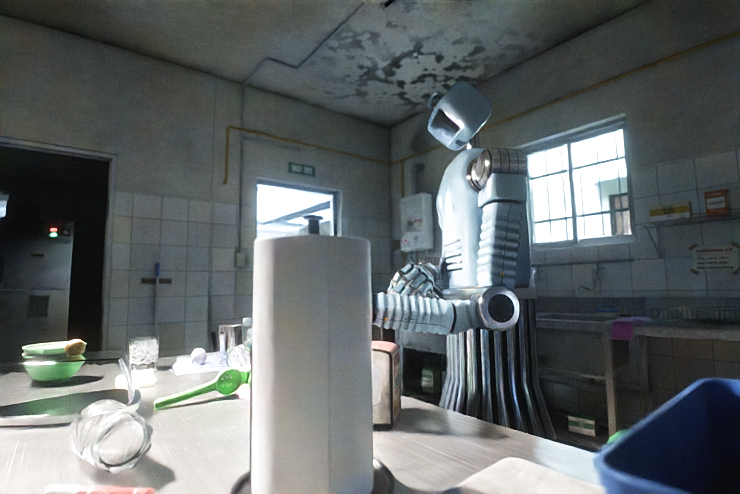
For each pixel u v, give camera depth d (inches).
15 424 26.90
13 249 185.63
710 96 90.67
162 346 118.40
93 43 114.14
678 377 92.84
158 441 24.49
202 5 101.35
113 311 111.48
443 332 32.01
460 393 37.98
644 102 101.68
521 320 37.96
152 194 120.43
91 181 221.31
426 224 156.28
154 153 121.90
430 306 31.81
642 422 11.56
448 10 105.07
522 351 37.64
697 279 91.04
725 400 15.99
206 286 127.98
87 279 226.55
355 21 109.03
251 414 18.22
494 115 138.84
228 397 34.42
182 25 108.97
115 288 112.30
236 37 114.95
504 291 31.95
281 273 16.10
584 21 109.84
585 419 91.03
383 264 175.14
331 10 104.42
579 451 22.09
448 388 41.52
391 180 181.96
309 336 15.69
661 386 95.46
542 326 94.45
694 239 91.90
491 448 22.83
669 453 12.26
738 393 15.76
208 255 129.28
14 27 102.67
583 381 98.07
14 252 185.76
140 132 119.96
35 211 199.70
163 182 122.78
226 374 35.98
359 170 171.64
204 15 105.16
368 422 17.00
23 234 188.77
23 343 184.71
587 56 113.95
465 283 38.89
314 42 118.23
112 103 115.93
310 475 15.14
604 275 107.40
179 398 32.56
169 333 119.93
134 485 18.93
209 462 21.49
